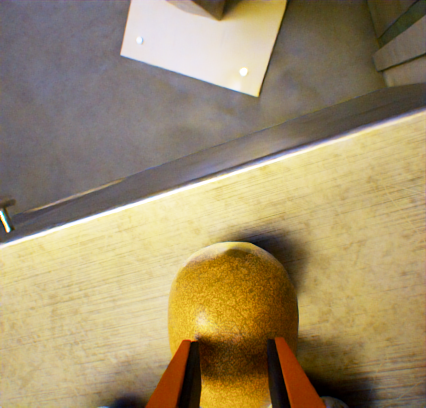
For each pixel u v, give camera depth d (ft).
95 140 3.801
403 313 0.438
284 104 3.269
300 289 0.464
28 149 4.024
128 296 0.530
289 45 3.157
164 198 0.483
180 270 0.387
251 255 0.382
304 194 0.437
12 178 4.158
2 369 0.624
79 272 0.542
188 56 3.346
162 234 0.495
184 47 3.338
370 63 3.035
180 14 3.285
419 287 0.427
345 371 0.472
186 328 0.342
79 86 3.717
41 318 0.579
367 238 0.430
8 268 0.574
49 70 3.761
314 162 0.427
